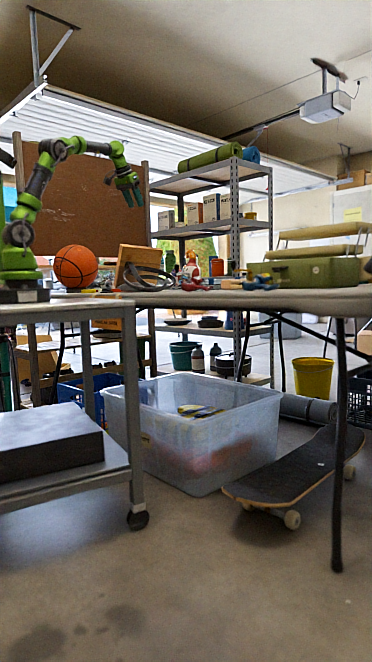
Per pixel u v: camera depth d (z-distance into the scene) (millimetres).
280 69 3949
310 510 1401
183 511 1421
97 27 3213
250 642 898
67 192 2437
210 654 872
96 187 2567
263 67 3901
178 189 3290
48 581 1105
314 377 2590
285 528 1305
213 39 3424
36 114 3672
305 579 1080
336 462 1121
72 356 4656
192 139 4373
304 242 7318
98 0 2910
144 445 1694
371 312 972
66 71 3854
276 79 4143
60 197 2408
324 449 1655
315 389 2606
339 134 5794
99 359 4450
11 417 1475
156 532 1306
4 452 1180
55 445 1246
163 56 3655
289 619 955
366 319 5590
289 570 1116
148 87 4221
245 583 1073
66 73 3890
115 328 1662
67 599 1039
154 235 3109
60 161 1371
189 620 962
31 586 1088
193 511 1419
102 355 4656
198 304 1326
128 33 3303
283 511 1401
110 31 3269
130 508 1320
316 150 6483
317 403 2182
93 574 1126
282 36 3414
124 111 3746
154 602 1020
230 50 3595
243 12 3092
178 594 1043
